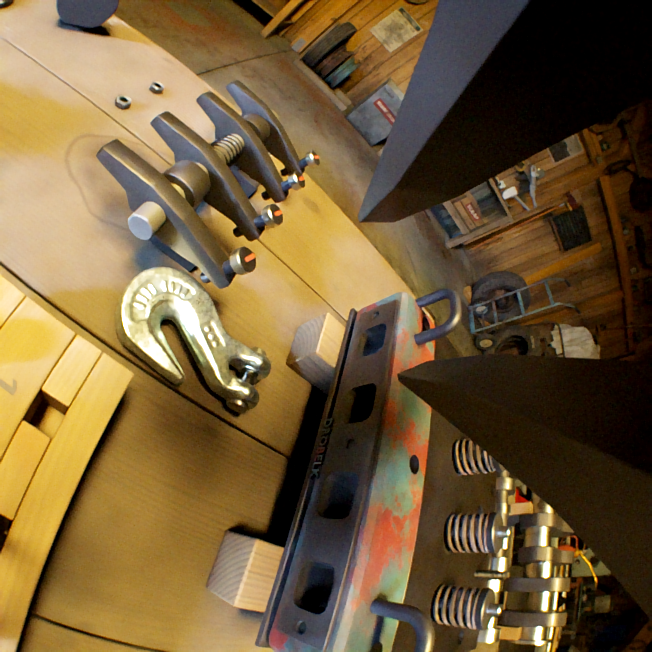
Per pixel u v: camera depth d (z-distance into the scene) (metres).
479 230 3.190
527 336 2.993
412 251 2.665
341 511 0.178
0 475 0.083
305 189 0.340
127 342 0.161
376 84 2.744
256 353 0.208
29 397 0.098
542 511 0.435
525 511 0.438
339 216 0.372
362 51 2.471
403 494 0.162
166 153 0.222
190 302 0.187
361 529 0.143
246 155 0.216
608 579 4.788
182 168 0.157
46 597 0.104
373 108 2.513
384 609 0.120
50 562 0.113
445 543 0.184
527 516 0.421
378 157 2.889
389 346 0.203
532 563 0.396
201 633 0.149
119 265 0.180
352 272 0.355
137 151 0.204
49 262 0.149
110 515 0.142
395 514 0.154
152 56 0.232
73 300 0.156
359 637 0.116
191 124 0.248
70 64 0.168
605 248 3.176
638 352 4.006
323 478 0.178
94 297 0.165
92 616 0.115
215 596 0.164
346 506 0.180
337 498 0.179
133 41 0.218
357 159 2.492
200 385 0.200
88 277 0.165
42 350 0.105
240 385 0.194
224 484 0.192
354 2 1.964
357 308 0.342
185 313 0.185
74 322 0.158
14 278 0.133
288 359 0.252
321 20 2.191
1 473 0.083
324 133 2.232
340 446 0.183
